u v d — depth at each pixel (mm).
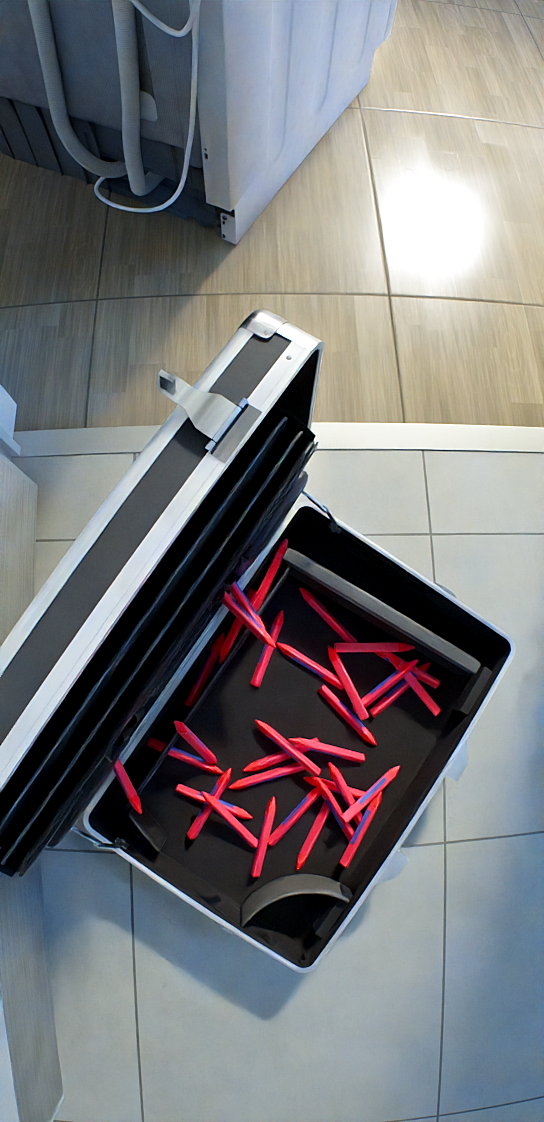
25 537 672
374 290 797
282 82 637
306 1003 607
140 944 621
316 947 574
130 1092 579
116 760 475
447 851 645
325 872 635
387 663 685
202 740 665
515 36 950
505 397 765
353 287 798
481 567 716
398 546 721
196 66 511
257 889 628
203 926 627
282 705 674
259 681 676
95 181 827
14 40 578
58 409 756
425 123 877
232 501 426
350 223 823
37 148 802
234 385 338
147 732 609
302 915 624
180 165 710
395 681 656
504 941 621
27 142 792
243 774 658
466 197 840
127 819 646
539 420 758
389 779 647
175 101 586
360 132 868
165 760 660
